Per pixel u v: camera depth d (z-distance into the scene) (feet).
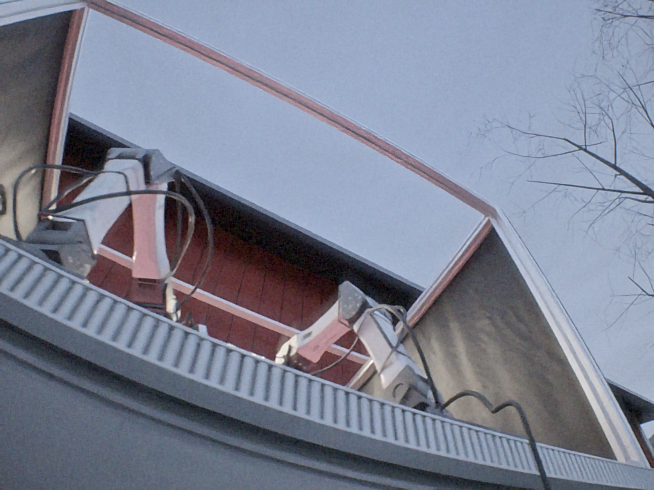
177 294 6.987
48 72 3.238
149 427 0.989
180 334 0.998
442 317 4.729
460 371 4.037
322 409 1.065
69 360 0.900
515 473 1.224
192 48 3.413
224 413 0.991
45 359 0.863
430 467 1.160
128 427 1.204
